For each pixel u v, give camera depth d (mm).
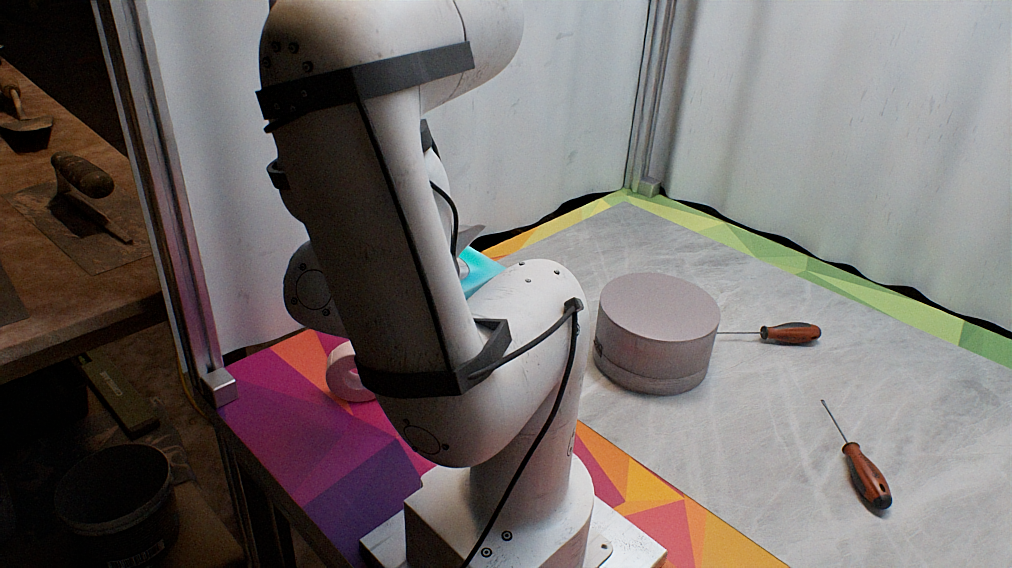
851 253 1080
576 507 560
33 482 1294
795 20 1010
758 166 1130
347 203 327
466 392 365
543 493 527
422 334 349
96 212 883
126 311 741
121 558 1115
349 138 314
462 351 357
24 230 854
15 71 1358
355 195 324
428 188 334
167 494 1133
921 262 1021
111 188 838
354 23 307
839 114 1014
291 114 314
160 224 667
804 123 1063
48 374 1536
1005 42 860
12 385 1502
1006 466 743
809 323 905
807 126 1062
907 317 974
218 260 783
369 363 374
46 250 818
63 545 1188
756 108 1097
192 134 705
